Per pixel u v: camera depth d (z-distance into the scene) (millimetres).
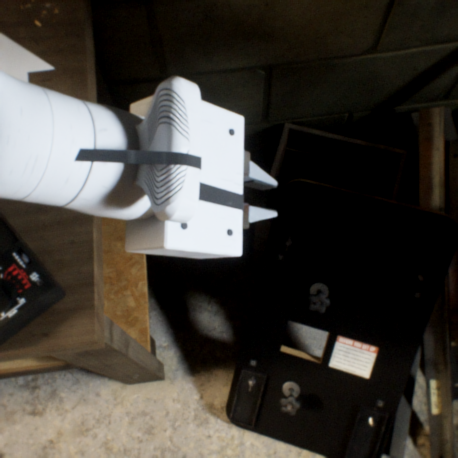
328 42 1010
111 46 956
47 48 709
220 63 1028
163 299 1407
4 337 566
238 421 1266
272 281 1162
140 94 1091
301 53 1029
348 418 1218
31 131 298
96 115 334
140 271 1188
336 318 1158
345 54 1049
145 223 390
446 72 1150
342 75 1111
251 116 1212
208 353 1357
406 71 1127
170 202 318
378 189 1394
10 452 1293
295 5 913
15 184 306
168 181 321
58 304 592
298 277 1149
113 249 1207
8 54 704
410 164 1282
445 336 1222
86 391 1333
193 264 1439
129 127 346
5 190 309
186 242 385
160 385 1334
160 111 334
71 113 320
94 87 717
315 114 1237
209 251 402
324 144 1261
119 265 1194
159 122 333
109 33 926
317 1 912
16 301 554
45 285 559
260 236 1232
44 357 1114
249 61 1032
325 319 1164
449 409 1236
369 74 1120
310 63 1066
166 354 1359
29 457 1288
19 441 1300
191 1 879
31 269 565
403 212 1070
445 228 1063
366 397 1196
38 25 721
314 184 1087
